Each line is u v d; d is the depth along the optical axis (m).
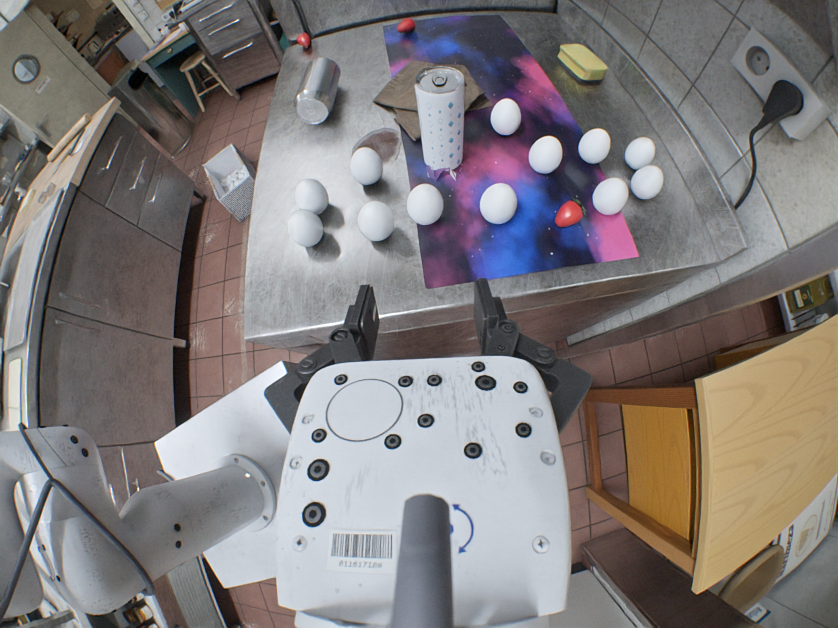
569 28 0.478
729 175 0.280
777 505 0.307
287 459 0.091
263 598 0.986
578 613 0.624
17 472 0.076
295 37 0.531
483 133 0.397
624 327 0.660
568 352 1.046
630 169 0.367
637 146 0.326
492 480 0.078
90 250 0.746
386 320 0.358
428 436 0.092
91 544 0.099
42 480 0.091
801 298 0.783
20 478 0.078
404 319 0.366
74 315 0.671
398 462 0.085
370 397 0.108
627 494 0.990
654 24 0.283
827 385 0.342
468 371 0.116
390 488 0.078
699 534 0.359
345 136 0.423
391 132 0.415
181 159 1.743
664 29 0.270
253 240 0.392
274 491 0.361
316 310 0.356
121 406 0.819
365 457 0.087
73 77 1.028
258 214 0.403
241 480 0.332
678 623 0.335
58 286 0.592
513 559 0.060
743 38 0.144
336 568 0.060
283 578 0.059
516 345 0.143
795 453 0.329
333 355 0.140
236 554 0.336
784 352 0.399
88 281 0.736
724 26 0.161
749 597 0.340
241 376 1.277
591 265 0.338
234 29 1.233
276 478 0.366
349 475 0.083
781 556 0.336
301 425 0.101
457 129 0.313
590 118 0.397
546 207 0.359
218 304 1.383
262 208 0.405
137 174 0.982
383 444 0.091
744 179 0.254
